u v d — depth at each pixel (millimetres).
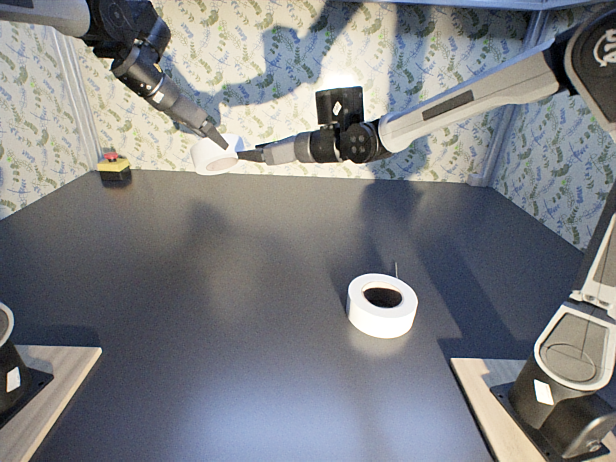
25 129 859
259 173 1174
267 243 754
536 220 929
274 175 1168
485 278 670
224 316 543
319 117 519
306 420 396
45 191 935
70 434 370
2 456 338
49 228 771
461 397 432
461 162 1153
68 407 397
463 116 359
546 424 371
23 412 379
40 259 661
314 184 1106
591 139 771
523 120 1010
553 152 885
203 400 412
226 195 990
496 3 891
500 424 391
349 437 380
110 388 421
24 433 359
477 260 729
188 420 389
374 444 375
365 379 449
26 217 813
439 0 887
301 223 850
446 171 1170
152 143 1120
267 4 924
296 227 829
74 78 984
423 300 601
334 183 1123
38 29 889
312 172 1172
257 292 600
